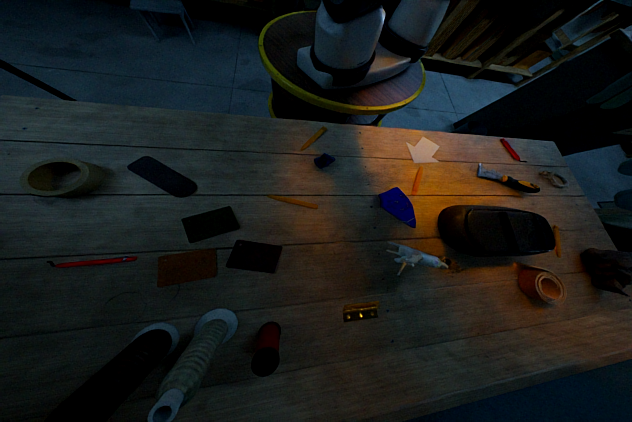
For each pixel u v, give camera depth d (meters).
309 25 0.451
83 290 0.233
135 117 0.325
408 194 0.378
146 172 0.294
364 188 0.363
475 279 0.340
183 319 0.242
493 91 2.084
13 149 0.273
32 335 0.212
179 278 0.254
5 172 0.261
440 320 0.303
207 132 0.342
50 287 0.228
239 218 0.299
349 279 0.298
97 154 0.292
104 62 1.278
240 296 0.262
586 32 2.390
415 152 0.420
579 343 0.283
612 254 0.367
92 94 1.181
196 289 0.256
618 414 0.197
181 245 0.271
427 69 1.988
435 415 0.199
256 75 1.499
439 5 0.319
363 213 0.344
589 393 0.220
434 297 0.315
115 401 0.153
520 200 0.433
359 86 0.399
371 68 0.365
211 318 0.240
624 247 0.572
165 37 1.457
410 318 0.296
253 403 0.202
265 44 0.399
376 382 0.224
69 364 0.209
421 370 0.240
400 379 0.227
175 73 1.357
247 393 0.213
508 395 0.219
